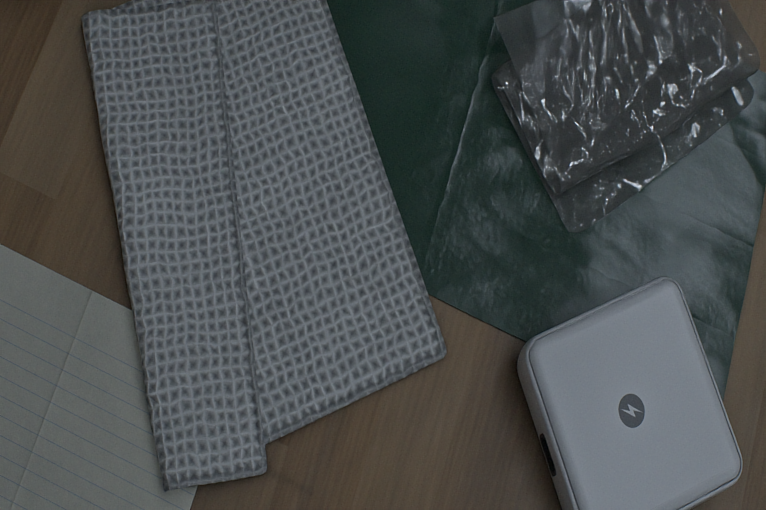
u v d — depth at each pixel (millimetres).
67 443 542
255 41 607
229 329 561
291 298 570
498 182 601
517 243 593
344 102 603
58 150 584
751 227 607
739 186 613
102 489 538
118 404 550
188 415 542
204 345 556
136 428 547
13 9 604
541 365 544
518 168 604
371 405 562
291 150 593
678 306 558
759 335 593
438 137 605
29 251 567
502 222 596
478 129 609
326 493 548
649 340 552
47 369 551
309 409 556
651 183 609
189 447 537
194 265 568
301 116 598
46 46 600
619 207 602
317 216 584
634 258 595
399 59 616
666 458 537
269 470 548
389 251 582
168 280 560
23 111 588
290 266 575
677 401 545
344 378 562
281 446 552
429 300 577
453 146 604
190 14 606
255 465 544
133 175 570
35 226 571
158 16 604
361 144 597
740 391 583
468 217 594
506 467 560
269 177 587
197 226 574
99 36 593
